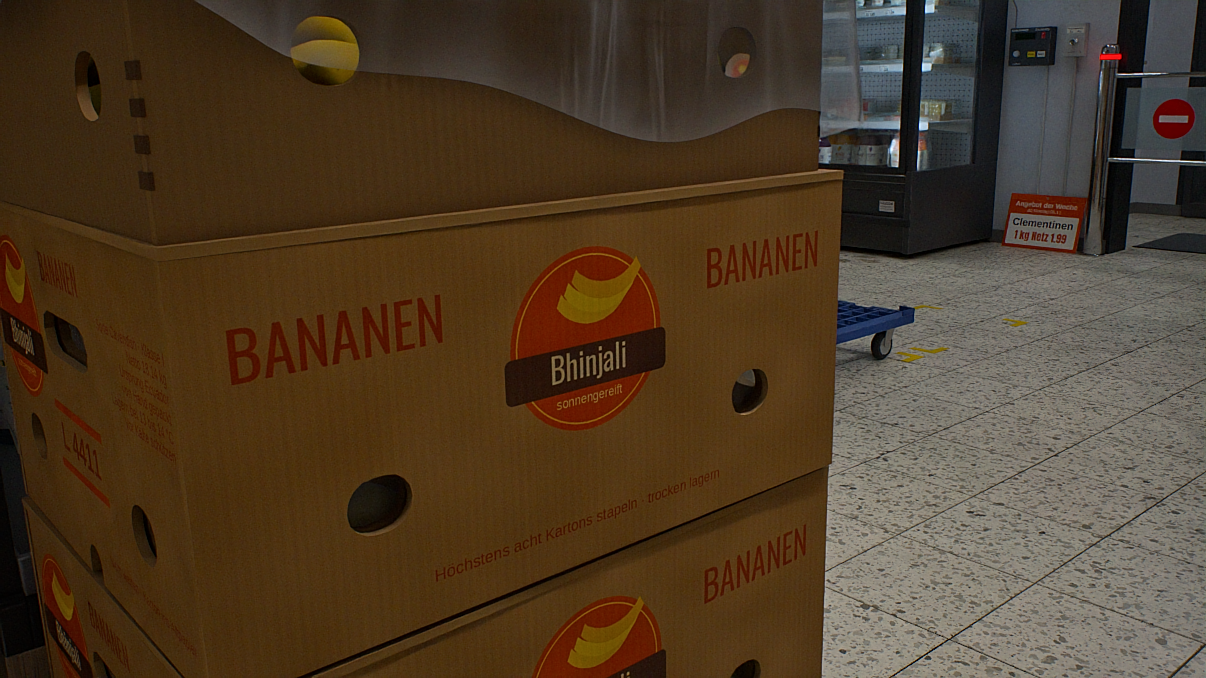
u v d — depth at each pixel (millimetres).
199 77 468
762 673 822
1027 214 5742
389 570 571
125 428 554
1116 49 5201
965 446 2702
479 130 572
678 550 730
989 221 5927
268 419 510
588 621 683
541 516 637
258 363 502
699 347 705
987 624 1825
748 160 723
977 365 3451
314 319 517
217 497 499
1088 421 2875
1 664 891
